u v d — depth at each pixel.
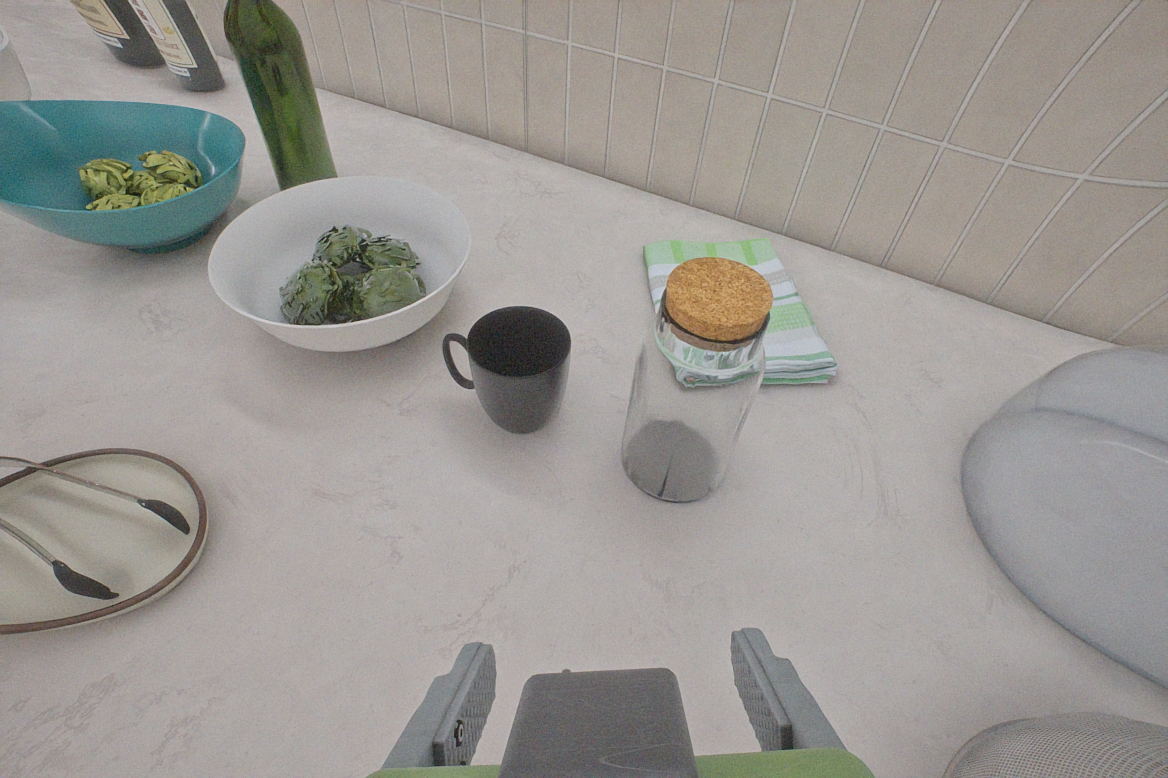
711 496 0.525
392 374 0.595
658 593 0.465
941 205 0.686
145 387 0.564
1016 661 0.447
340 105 0.966
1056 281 0.682
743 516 0.514
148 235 0.627
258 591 0.445
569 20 0.744
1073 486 0.557
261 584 0.449
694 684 0.423
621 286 0.708
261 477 0.509
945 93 0.613
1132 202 0.611
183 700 0.396
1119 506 0.546
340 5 0.880
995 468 0.565
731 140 0.751
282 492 0.501
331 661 0.417
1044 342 0.691
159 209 0.604
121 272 0.669
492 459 0.536
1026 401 0.626
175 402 0.555
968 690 0.431
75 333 0.603
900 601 0.472
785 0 0.623
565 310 0.674
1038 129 0.600
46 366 0.574
